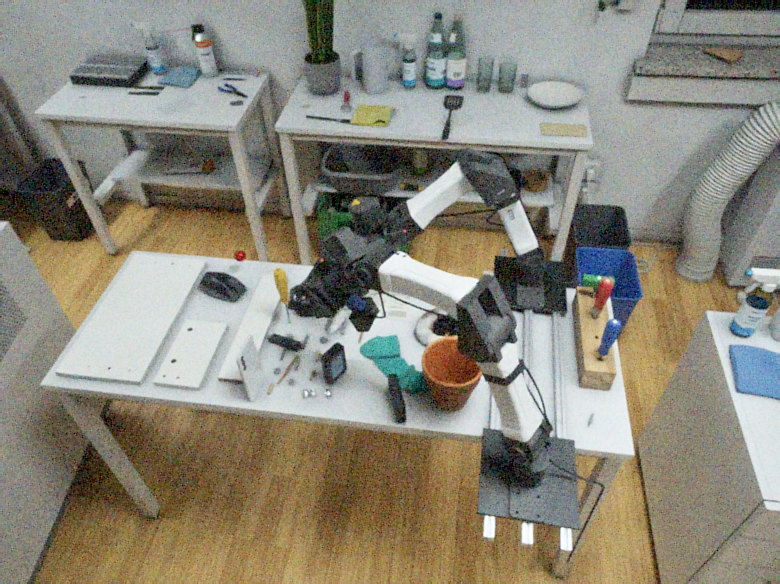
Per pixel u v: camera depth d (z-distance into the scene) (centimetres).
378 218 135.6
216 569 189.4
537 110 232.7
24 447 173.4
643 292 270.0
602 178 274.8
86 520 201.9
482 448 127.0
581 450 129.9
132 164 293.2
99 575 189.2
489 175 129.3
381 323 156.4
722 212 250.8
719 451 146.6
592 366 136.1
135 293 164.5
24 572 173.8
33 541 177.8
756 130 223.7
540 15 228.8
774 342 153.7
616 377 142.3
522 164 275.8
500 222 300.5
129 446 221.3
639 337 251.5
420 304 160.9
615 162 268.0
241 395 141.4
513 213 140.8
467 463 212.7
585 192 272.6
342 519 199.5
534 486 119.1
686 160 262.3
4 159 322.5
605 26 228.1
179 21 252.4
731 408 142.3
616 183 275.6
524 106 235.2
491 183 130.9
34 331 177.9
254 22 247.7
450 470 210.9
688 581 159.2
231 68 263.9
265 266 173.2
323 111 236.7
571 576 185.1
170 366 146.1
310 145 286.1
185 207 324.1
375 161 275.2
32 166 311.5
